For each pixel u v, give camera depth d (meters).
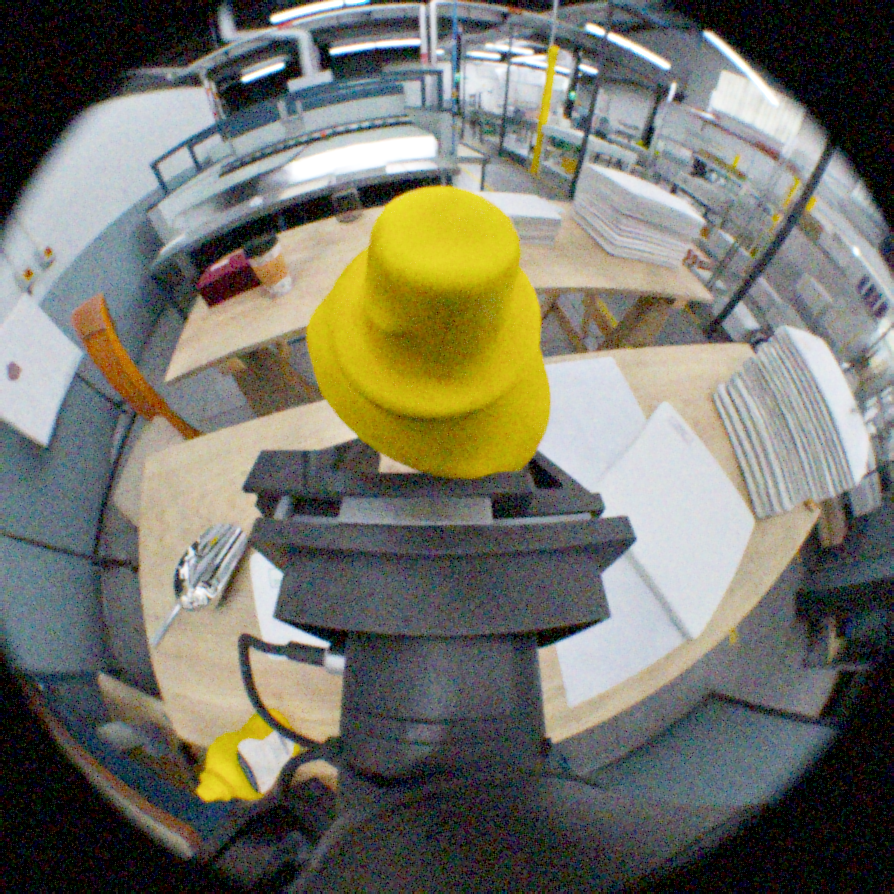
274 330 0.517
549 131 2.223
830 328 0.529
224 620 0.297
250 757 0.138
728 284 2.130
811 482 0.208
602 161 4.655
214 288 0.534
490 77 4.964
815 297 0.569
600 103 5.062
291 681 0.271
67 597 0.484
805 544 0.897
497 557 0.064
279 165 1.406
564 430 0.421
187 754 0.360
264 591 0.252
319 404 0.440
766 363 0.287
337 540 0.063
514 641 0.056
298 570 0.060
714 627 0.276
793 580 0.817
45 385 0.455
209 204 1.356
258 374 0.651
